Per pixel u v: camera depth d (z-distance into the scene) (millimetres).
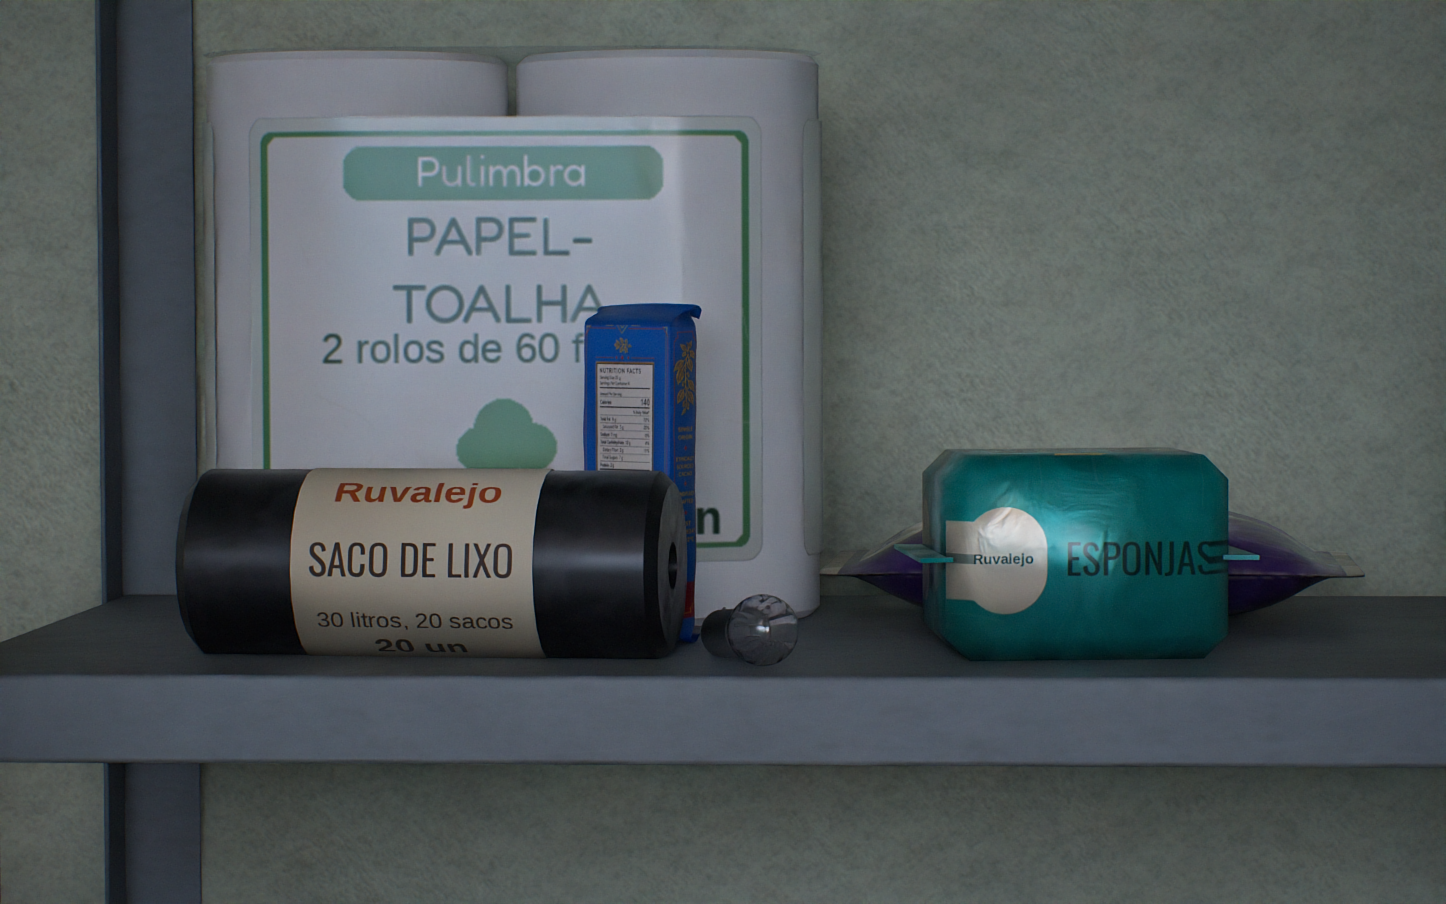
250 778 1566
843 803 1551
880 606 1485
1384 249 1528
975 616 1262
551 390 1385
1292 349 1532
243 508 1285
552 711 1229
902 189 1539
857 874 1552
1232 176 1531
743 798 1554
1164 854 1544
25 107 1559
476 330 1384
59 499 1565
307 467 1389
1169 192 1532
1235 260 1532
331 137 1382
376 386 1385
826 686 1223
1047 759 1220
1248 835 1542
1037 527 1262
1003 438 1541
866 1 1536
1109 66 1532
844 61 1538
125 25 1549
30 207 1561
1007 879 1549
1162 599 1267
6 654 1307
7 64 1559
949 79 1536
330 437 1387
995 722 1221
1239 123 1529
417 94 1389
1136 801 1544
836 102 1539
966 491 1262
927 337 1541
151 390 1555
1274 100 1528
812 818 1552
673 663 1267
